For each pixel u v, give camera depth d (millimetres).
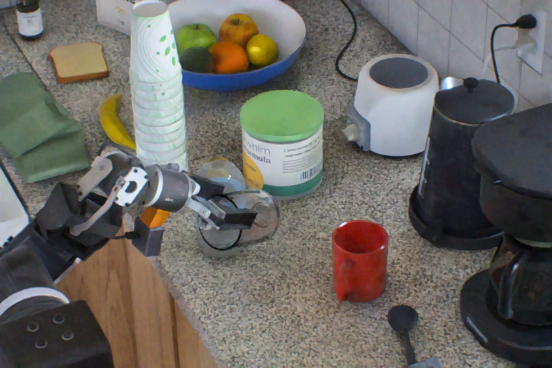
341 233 2154
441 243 2248
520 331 2034
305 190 2358
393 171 2412
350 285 2130
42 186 2399
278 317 2129
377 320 2120
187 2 2700
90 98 2608
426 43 2645
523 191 1865
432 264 2219
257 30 2647
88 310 1653
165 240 2279
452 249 2246
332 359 2056
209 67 2550
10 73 2680
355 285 2127
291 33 2654
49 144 2464
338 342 2084
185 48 2616
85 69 2663
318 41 2749
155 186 1947
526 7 2300
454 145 2168
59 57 2698
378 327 2108
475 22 2462
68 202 1922
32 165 2395
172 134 2285
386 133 2410
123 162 1920
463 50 2526
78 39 2773
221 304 2155
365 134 2420
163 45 2195
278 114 2329
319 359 2057
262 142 2299
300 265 2223
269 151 2303
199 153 2465
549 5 2239
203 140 2495
